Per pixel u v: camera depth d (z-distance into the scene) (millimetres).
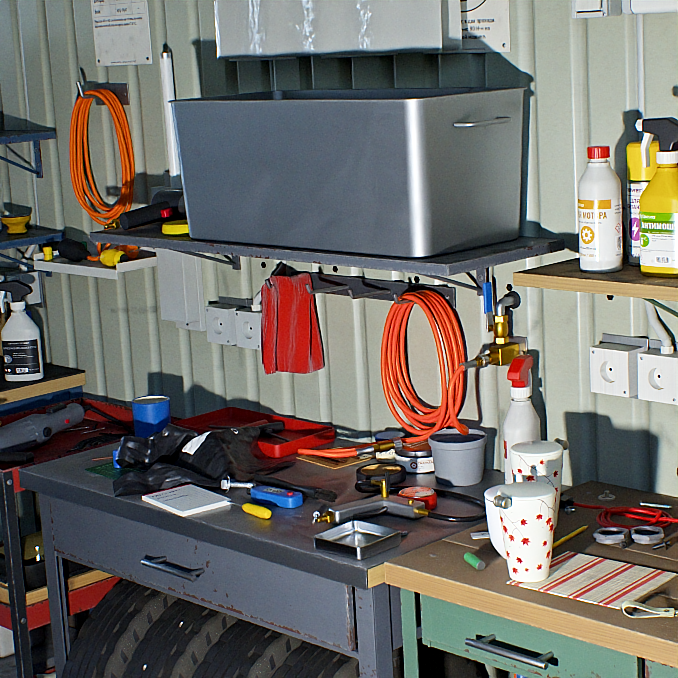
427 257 2678
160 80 3561
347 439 3328
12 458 3396
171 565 2953
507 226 2807
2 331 3874
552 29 2762
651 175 2557
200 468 3092
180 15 3470
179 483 3006
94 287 3902
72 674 3220
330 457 3172
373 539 2664
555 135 2798
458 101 2667
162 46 3546
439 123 2641
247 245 2965
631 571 2390
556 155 2804
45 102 3896
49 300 4038
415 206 2651
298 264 3339
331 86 3175
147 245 3169
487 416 3039
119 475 3143
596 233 2534
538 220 2875
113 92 3685
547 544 2356
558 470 2582
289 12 3089
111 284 3833
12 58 3963
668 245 2457
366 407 3287
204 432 3358
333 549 2601
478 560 2438
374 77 3087
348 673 2832
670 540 2526
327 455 3024
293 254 2864
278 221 2899
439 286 3053
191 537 2857
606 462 2847
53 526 3223
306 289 3281
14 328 3861
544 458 2561
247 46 3191
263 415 3470
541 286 2569
